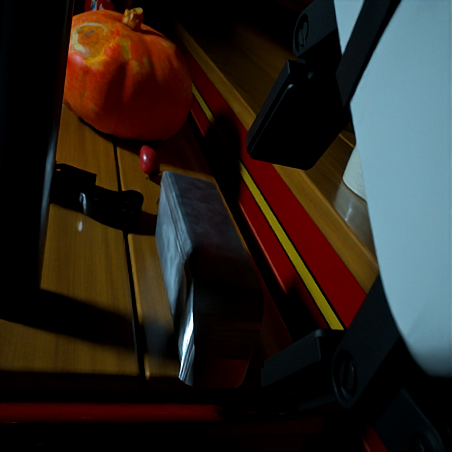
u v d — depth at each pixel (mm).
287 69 140
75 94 467
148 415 251
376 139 87
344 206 369
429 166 71
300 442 309
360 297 330
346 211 361
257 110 539
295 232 426
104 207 356
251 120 525
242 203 552
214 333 254
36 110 210
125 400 253
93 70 450
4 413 221
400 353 90
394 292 80
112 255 332
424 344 72
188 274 261
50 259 303
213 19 1223
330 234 353
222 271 263
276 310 355
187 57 889
